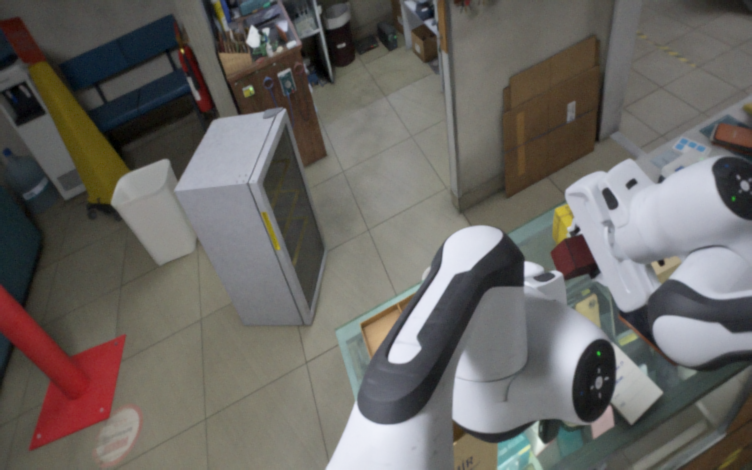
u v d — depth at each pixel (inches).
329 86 162.92
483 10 84.11
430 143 128.45
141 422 93.59
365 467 11.12
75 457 92.16
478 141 100.03
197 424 90.27
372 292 100.46
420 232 108.17
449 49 85.47
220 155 83.51
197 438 88.33
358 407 12.44
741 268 20.94
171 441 89.26
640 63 128.31
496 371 16.94
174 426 91.22
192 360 100.64
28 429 99.45
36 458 94.23
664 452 46.66
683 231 22.16
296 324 98.78
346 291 102.40
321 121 149.67
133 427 93.29
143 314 113.32
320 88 163.59
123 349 107.55
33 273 134.80
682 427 48.09
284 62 117.54
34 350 90.58
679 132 108.13
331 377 89.74
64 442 95.07
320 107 155.25
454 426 37.47
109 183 139.10
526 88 96.33
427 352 12.67
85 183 140.05
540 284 22.11
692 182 21.35
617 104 108.45
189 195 79.94
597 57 99.59
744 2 133.30
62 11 140.45
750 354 18.83
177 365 100.76
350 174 128.40
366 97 152.14
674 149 52.73
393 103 145.88
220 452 85.34
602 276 31.25
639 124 113.09
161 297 115.60
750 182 20.25
